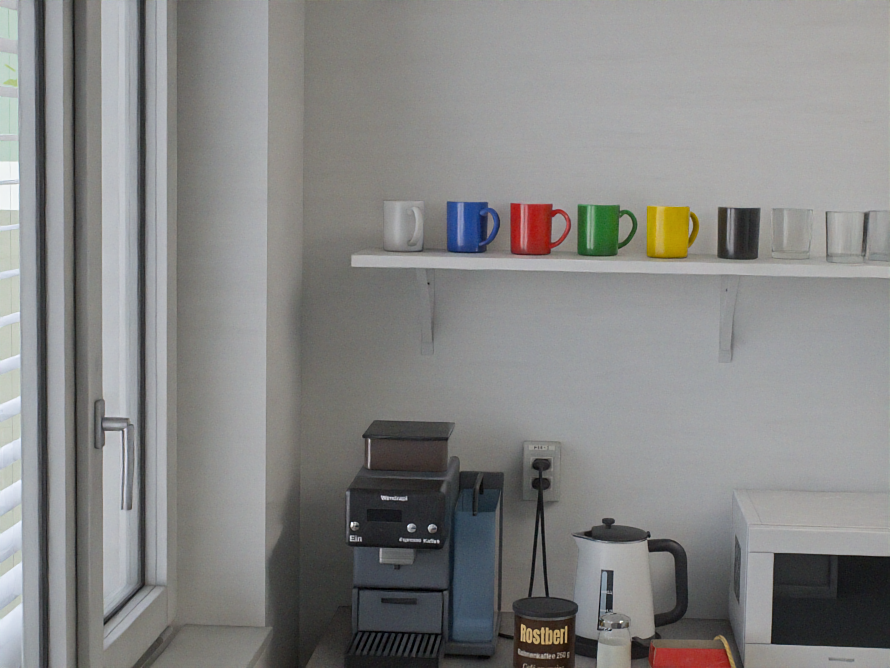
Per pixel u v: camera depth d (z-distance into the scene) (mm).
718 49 3447
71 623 2594
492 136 3497
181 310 3172
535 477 3504
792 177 3462
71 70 2526
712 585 3555
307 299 3558
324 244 3544
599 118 3478
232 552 3210
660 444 3534
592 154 3486
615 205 3352
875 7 3417
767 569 3142
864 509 3306
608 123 3477
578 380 3533
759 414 3513
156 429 3074
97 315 2611
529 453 3501
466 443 3563
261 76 3118
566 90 3477
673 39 3452
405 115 3506
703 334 3505
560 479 3556
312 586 3617
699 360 3511
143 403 3065
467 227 3378
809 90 3442
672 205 3378
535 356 3535
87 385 2577
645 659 3270
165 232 3037
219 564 3214
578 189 3495
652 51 3457
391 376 3561
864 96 3436
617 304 3512
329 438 3583
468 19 3477
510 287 3525
